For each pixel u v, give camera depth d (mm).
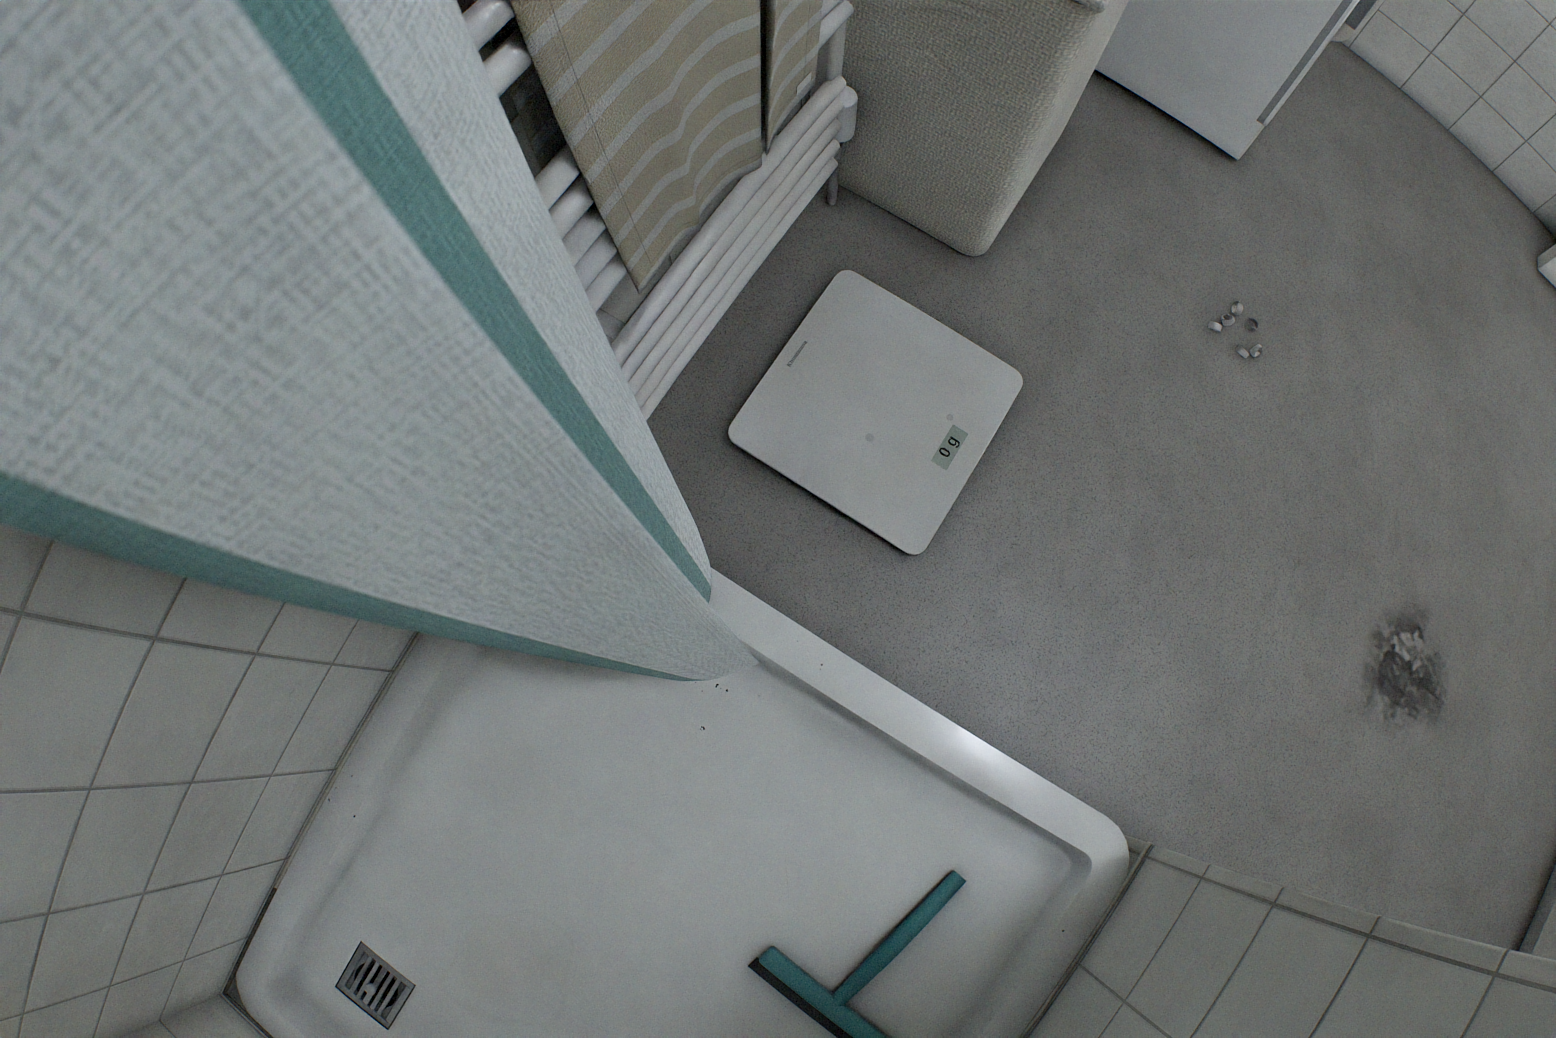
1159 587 1122
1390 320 1218
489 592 229
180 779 604
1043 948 894
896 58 896
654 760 992
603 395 367
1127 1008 717
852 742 998
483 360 132
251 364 93
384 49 139
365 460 132
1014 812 935
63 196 53
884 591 1119
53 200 52
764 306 1198
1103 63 1251
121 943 579
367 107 143
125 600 455
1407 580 1124
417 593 197
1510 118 1157
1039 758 1076
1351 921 496
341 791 922
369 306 102
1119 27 1155
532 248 250
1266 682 1094
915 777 990
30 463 73
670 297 833
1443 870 1024
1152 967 730
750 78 643
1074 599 1118
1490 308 1234
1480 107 1203
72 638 412
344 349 105
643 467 477
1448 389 1194
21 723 381
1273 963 555
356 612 188
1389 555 1133
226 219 72
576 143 509
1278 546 1134
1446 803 1048
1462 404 1189
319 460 122
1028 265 1217
